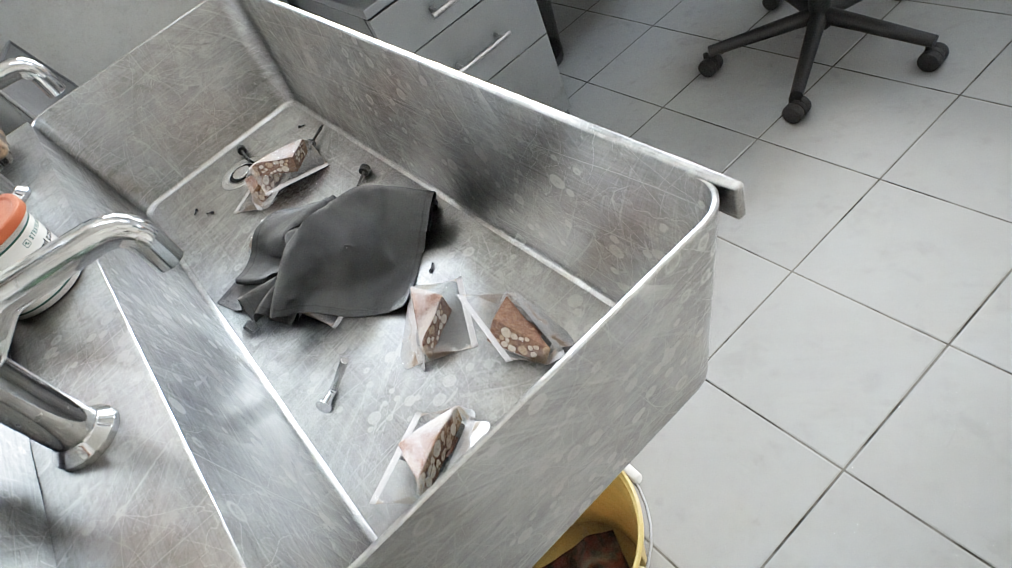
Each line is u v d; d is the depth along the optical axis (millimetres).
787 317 1274
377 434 598
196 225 944
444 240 734
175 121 1002
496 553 418
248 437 512
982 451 1018
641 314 379
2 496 389
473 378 600
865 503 1028
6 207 548
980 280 1187
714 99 1746
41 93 1434
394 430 594
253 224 893
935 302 1191
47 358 522
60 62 1691
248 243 868
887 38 1661
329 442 612
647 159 427
